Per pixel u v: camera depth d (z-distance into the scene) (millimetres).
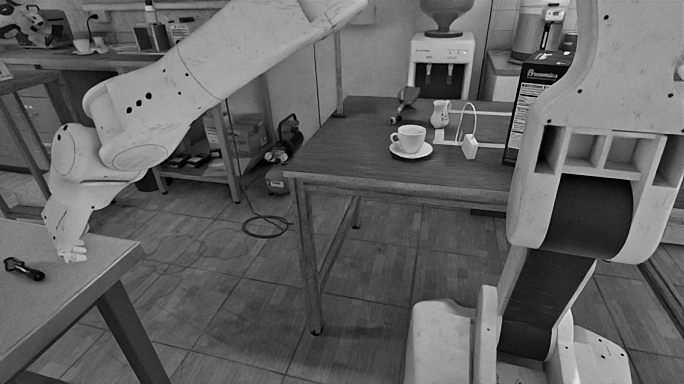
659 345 1319
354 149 1133
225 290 1627
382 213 2117
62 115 2267
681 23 447
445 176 961
